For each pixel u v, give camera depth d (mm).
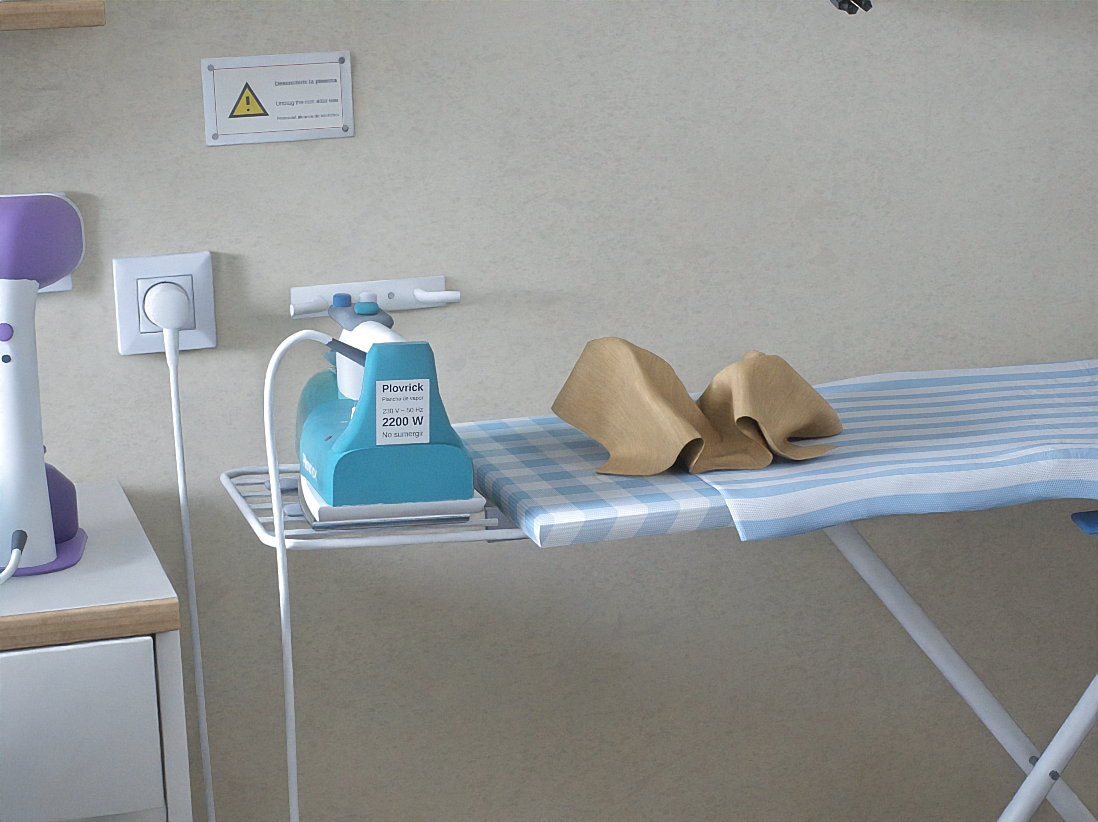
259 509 2042
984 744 2531
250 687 2312
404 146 2254
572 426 2231
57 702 1840
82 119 2174
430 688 2360
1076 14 2405
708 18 2308
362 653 2335
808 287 2385
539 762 2404
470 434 2214
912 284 2413
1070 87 2418
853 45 2351
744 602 2430
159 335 2216
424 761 2372
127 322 2207
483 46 2256
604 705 2411
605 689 2408
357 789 2360
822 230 2378
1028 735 2543
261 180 2225
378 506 1898
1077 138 2430
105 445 2233
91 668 1842
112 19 2164
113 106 2179
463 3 2244
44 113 2164
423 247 2277
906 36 2363
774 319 2382
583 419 2118
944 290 2423
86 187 2186
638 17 2290
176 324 2184
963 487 1997
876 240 2394
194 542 2272
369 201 2255
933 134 2389
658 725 2430
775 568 2432
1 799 1843
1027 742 2291
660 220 2332
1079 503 2508
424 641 2349
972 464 2023
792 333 2390
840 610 2459
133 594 1869
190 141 2202
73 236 1970
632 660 2410
